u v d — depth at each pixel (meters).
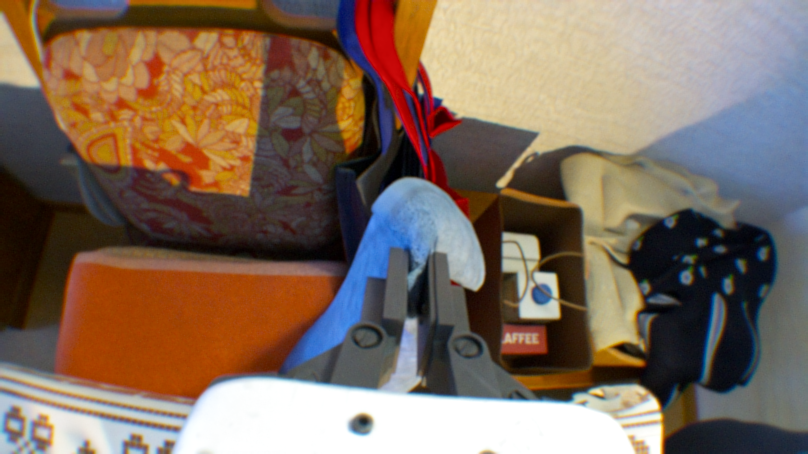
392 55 0.363
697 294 0.590
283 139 0.394
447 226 0.161
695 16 0.411
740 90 0.520
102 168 0.421
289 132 0.386
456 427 0.073
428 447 0.069
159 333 0.514
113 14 0.321
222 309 0.542
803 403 0.800
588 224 0.663
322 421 0.071
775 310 0.955
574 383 0.742
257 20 0.347
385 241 0.176
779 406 0.875
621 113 0.621
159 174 0.439
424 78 0.490
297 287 0.578
